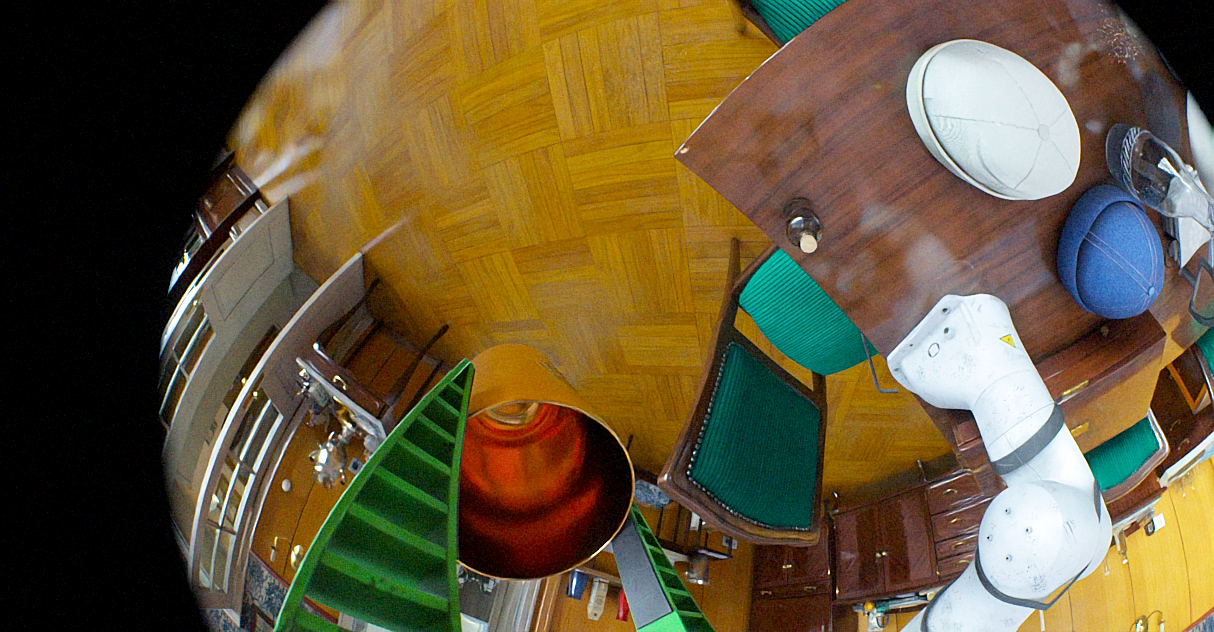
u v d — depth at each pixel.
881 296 0.425
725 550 2.856
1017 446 0.286
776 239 0.384
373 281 1.235
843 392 1.697
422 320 1.533
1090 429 0.425
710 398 0.674
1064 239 0.266
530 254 1.219
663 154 0.908
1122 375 0.309
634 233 1.144
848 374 1.594
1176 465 0.632
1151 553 0.729
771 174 0.322
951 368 0.398
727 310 0.795
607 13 0.508
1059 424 0.255
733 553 2.899
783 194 0.338
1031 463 0.280
